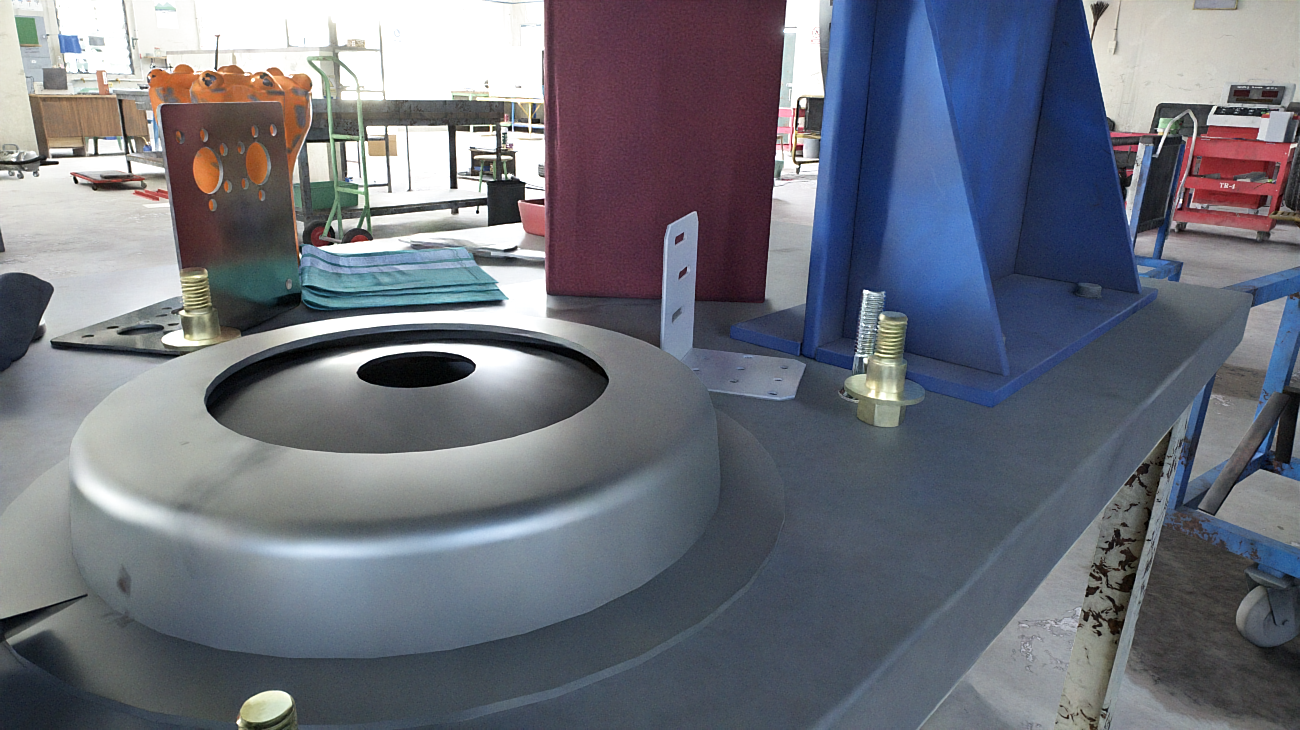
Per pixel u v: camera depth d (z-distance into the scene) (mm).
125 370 390
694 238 420
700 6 494
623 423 253
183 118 389
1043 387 408
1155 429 426
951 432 349
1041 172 607
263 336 329
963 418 364
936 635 228
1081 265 602
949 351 412
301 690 185
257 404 266
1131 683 1479
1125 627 692
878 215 423
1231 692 1461
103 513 208
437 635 199
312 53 6738
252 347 311
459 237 755
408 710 181
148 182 8016
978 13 486
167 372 286
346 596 193
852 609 226
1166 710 1414
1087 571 1835
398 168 9978
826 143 405
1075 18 571
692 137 518
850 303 444
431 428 248
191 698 181
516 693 187
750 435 333
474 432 249
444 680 190
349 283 548
